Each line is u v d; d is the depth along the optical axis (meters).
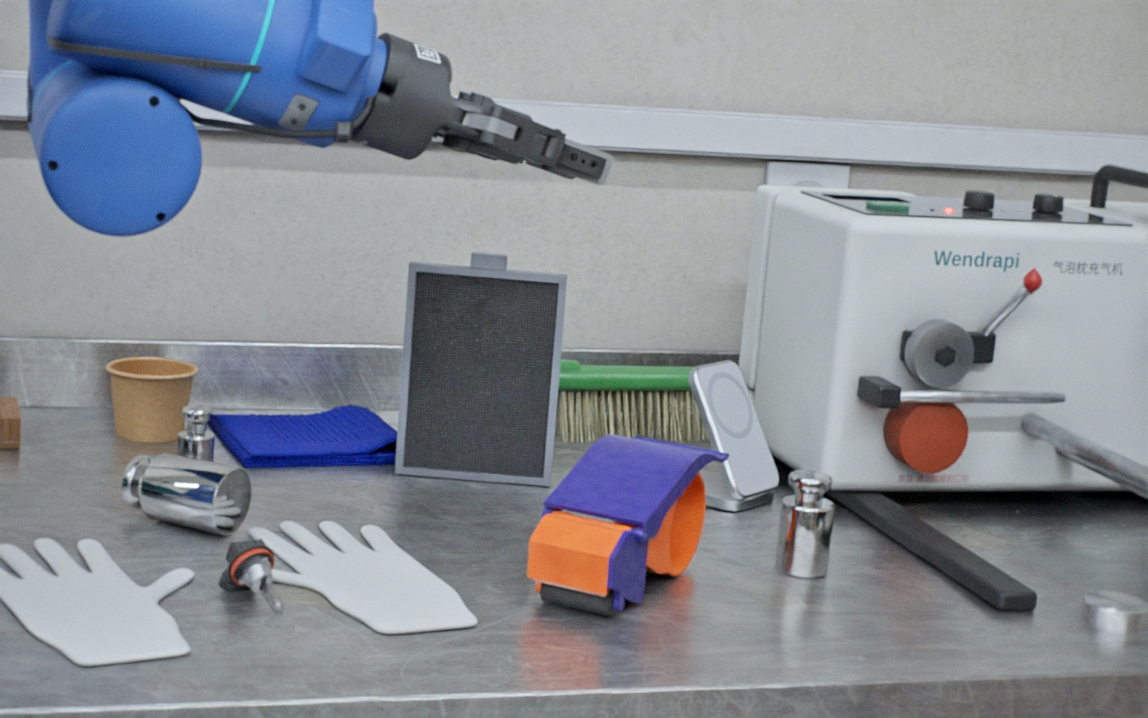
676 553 1.415
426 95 1.304
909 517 1.542
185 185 1.267
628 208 1.851
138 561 1.331
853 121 1.880
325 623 1.241
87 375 1.725
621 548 1.276
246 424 1.672
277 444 1.616
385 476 1.590
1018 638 1.320
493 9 1.775
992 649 1.294
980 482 1.625
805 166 1.884
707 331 1.900
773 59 1.862
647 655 1.231
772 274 1.689
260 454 1.581
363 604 1.265
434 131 1.312
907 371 1.584
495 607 1.297
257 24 1.249
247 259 1.759
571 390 1.747
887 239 1.554
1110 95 1.972
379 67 1.298
